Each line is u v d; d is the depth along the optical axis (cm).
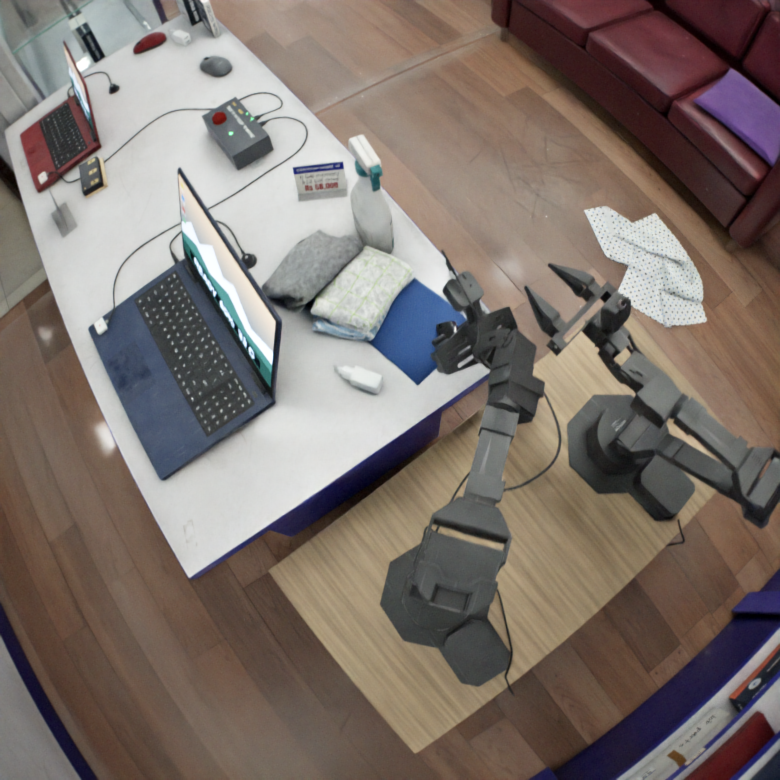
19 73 121.9
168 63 131.8
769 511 76.9
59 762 137.6
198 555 94.4
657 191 205.3
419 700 102.2
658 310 189.8
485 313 96.4
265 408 100.6
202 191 116.7
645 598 162.3
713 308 189.8
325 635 106.8
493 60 229.2
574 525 111.0
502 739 151.8
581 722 151.8
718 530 166.8
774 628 125.9
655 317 189.1
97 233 115.4
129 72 132.3
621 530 110.1
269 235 112.2
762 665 120.0
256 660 162.2
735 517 167.6
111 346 104.9
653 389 85.7
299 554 111.7
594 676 156.2
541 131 215.3
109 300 110.0
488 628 105.1
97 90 131.2
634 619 160.6
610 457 106.5
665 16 184.6
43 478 181.5
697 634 157.2
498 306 192.7
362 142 85.7
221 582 169.7
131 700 158.1
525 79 225.0
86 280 111.9
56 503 178.7
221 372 102.1
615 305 80.5
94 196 118.8
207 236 90.0
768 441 174.3
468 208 204.7
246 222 113.5
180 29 136.7
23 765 120.6
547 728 152.0
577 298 192.5
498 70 227.0
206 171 118.4
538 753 149.6
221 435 98.8
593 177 207.7
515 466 115.1
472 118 218.2
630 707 152.0
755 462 77.7
